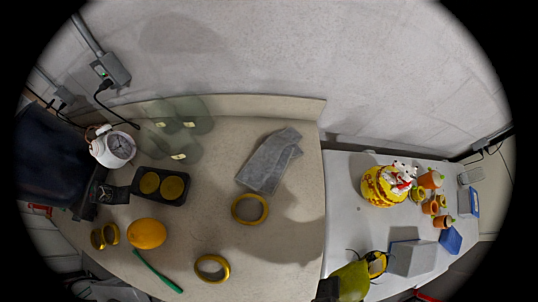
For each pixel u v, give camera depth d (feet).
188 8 0.349
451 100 0.544
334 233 0.828
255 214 0.834
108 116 1.228
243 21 0.465
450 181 0.941
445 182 0.944
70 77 0.495
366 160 1.133
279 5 0.365
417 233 0.717
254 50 0.654
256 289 0.560
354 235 0.805
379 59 0.544
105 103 1.020
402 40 0.359
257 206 0.861
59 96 0.539
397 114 0.960
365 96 0.874
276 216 0.827
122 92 0.911
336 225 0.859
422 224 0.752
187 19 0.416
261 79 0.881
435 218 0.725
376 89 0.779
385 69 0.596
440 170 1.037
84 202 0.595
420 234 0.704
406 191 0.705
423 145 1.343
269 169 0.952
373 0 0.215
